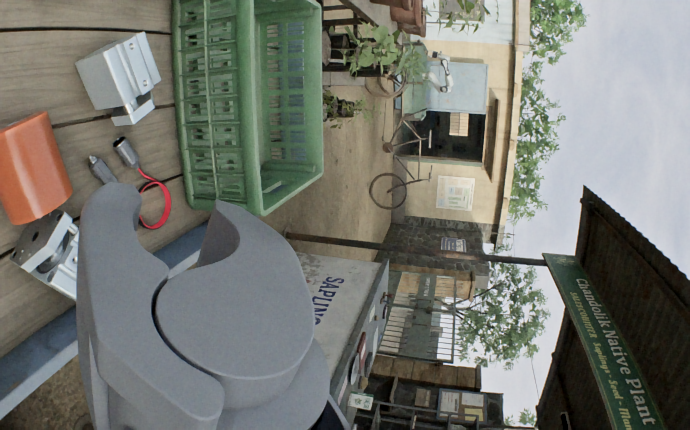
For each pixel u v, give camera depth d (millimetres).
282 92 764
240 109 491
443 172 7713
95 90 346
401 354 4084
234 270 102
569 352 2442
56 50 293
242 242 120
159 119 499
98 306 62
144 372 55
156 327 70
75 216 363
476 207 7781
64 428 841
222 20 455
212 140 528
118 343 57
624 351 1299
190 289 84
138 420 59
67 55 311
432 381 3707
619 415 972
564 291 1849
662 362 1101
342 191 4231
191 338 70
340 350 1679
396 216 8369
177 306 76
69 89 326
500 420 3137
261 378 70
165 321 70
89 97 358
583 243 2152
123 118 369
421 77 4472
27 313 288
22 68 253
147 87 376
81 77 335
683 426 808
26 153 229
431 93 7045
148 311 70
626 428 905
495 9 6148
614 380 1147
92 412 84
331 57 1126
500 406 3330
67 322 326
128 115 364
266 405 77
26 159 230
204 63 487
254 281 102
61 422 835
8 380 217
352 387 1724
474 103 6897
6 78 236
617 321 1642
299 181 727
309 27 695
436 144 11138
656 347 1173
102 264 74
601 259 1975
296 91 755
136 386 55
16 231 276
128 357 56
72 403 905
